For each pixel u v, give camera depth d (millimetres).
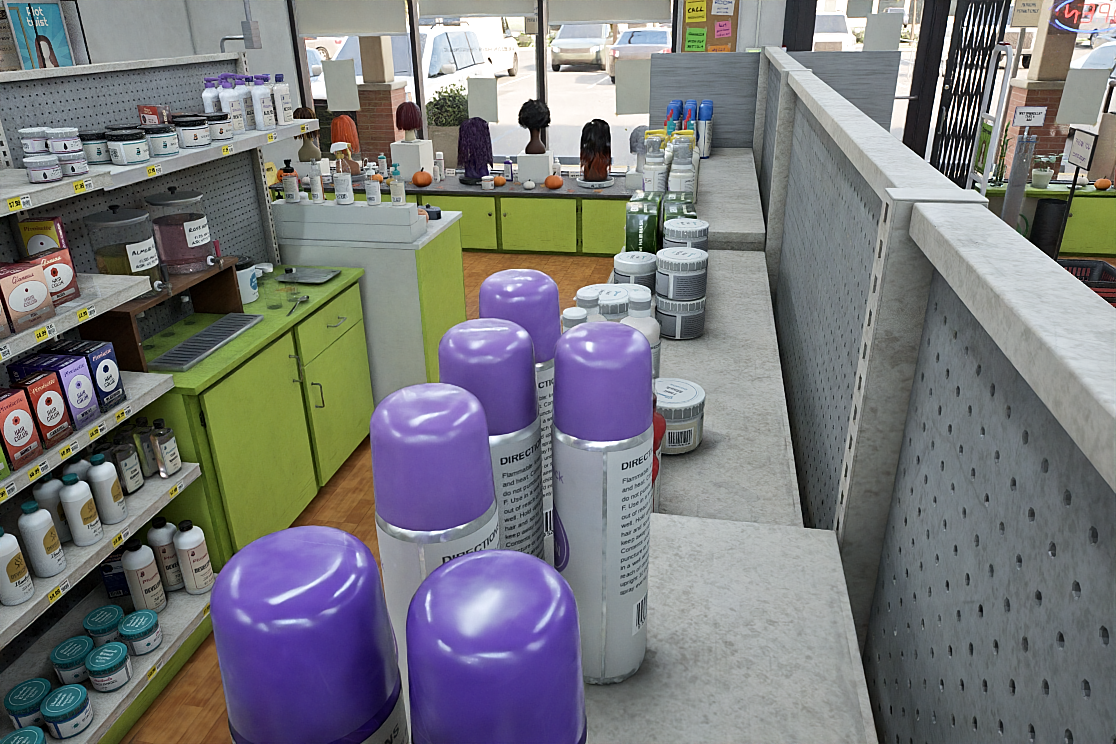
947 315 495
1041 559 339
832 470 885
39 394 1827
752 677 503
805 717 474
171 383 2250
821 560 608
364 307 3463
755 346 1278
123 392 2091
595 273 5866
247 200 3211
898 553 576
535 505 469
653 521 658
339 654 245
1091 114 5887
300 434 2923
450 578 245
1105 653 282
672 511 862
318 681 244
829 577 590
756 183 2272
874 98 2733
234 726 257
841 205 945
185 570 2403
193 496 2456
